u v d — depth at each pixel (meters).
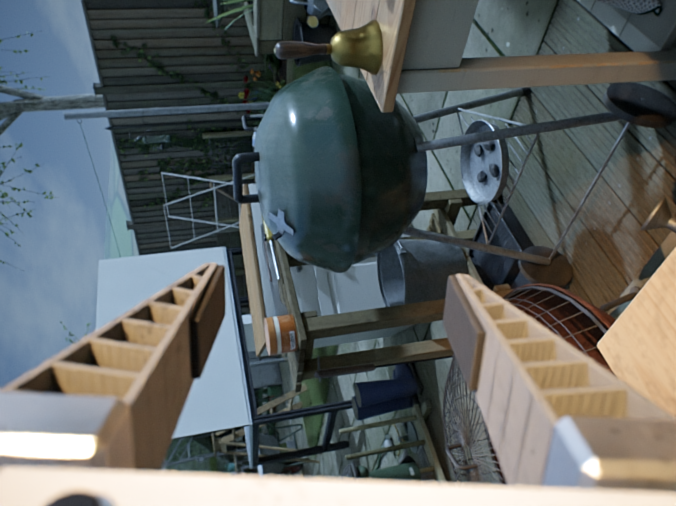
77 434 0.073
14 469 0.063
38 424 0.074
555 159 1.642
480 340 0.121
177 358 0.112
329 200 1.171
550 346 0.115
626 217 1.396
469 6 0.836
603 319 0.959
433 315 1.574
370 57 0.883
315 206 1.181
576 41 1.503
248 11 3.934
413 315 1.554
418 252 1.738
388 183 1.200
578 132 1.534
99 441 0.073
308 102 1.198
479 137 1.252
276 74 5.929
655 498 0.064
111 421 0.076
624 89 1.230
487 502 0.062
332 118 1.164
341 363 1.677
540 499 0.063
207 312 0.129
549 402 0.094
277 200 1.237
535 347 0.114
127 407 0.081
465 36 0.872
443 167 2.368
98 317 4.380
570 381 0.106
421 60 0.885
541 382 0.105
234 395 4.051
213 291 0.135
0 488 0.061
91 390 0.095
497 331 0.117
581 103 1.509
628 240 1.400
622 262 1.426
